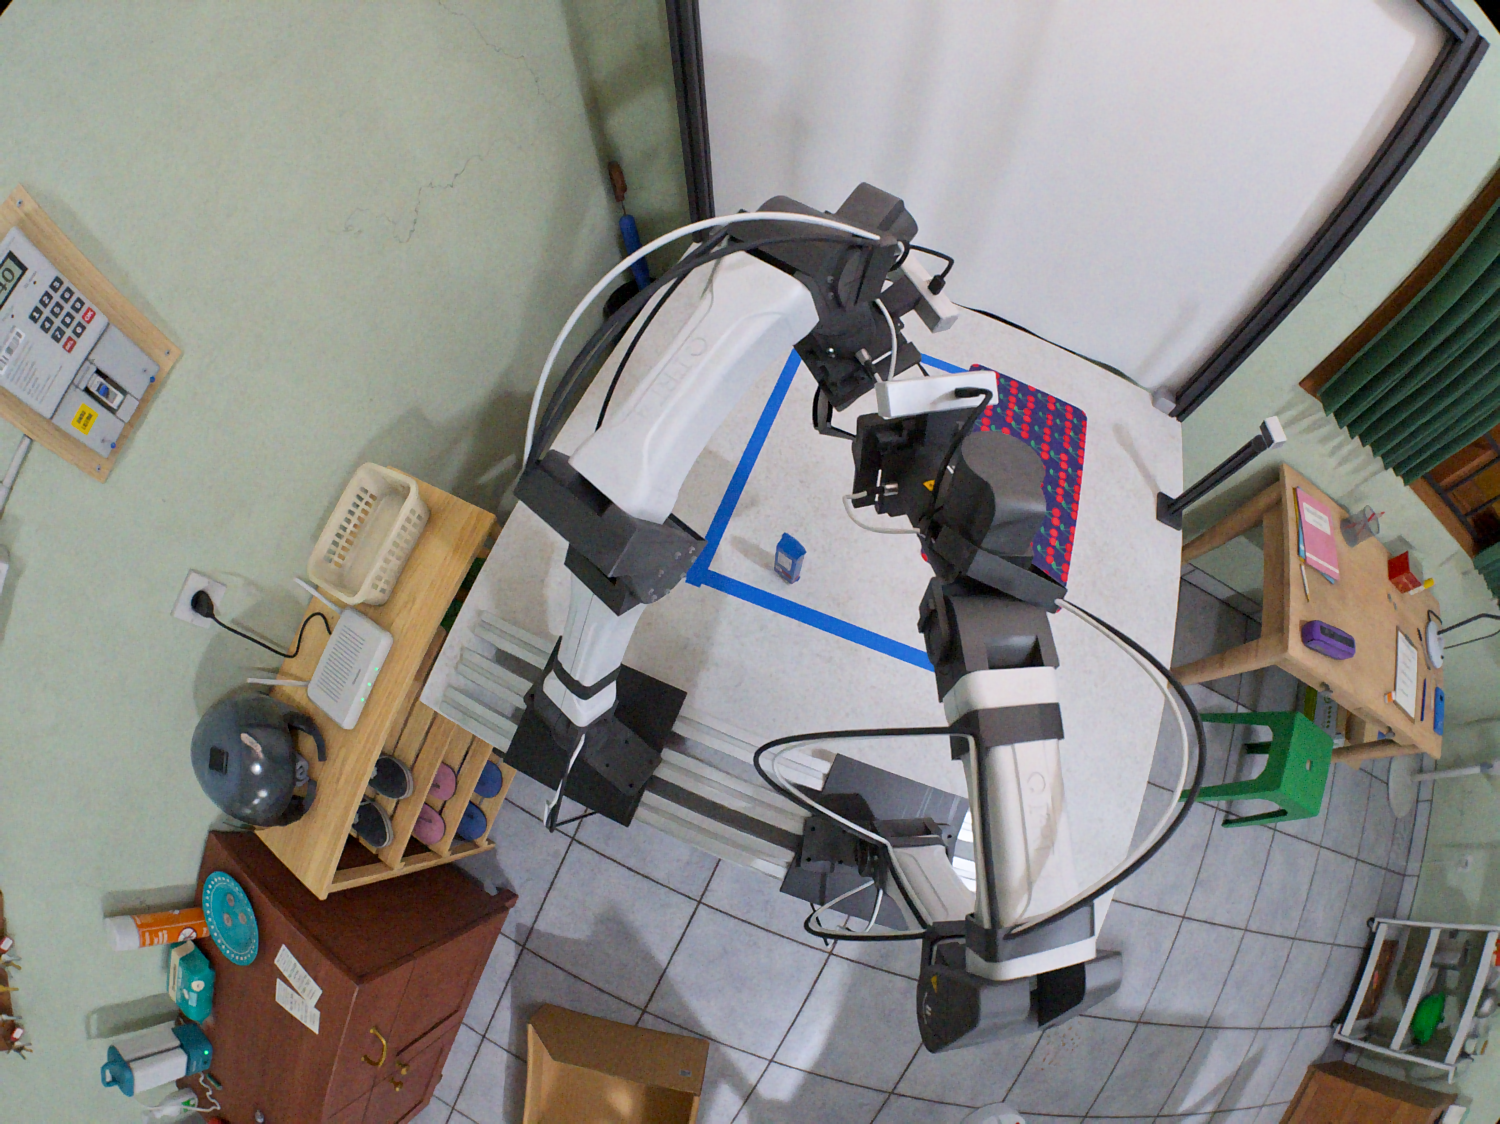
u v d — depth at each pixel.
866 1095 1.111
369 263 0.686
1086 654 0.745
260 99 0.338
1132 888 1.271
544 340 1.265
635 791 0.653
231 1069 0.469
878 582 0.792
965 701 0.304
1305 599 0.807
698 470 0.858
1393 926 0.898
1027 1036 1.139
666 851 1.389
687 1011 1.229
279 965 0.578
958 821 0.637
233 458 0.594
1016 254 0.812
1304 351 0.681
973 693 0.298
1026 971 0.209
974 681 0.301
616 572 0.333
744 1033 1.202
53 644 0.329
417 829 1.108
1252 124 0.353
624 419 0.332
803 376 0.914
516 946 1.289
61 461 0.302
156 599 0.511
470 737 1.197
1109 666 0.737
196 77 0.231
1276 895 1.174
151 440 0.438
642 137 1.018
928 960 0.309
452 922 0.986
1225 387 0.900
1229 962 1.118
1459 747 0.975
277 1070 0.493
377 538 0.876
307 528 0.797
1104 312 0.815
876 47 0.551
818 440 0.871
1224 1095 0.893
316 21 0.321
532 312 1.168
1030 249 0.787
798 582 0.795
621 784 0.656
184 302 0.407
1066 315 0.869
